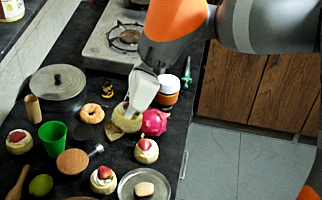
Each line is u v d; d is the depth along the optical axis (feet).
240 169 7.725
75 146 4.396
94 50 5.104
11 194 3.801
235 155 7.954
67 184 4.058
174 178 4.181
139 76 3.019
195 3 2.880
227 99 7.740
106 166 4.235
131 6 5.869
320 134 2.397
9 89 4.611
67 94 4.634
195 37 3.076
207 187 7.394
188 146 8.037
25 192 3.971
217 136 8.269
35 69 5.205
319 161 2.396
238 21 2.552
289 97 7.418
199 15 2.944
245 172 7.684
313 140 8.156
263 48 2.587
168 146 4.472
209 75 7.426
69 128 4.570
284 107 7.602
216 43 6.922
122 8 5.818
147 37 3.040
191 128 8.379
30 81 4.757
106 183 3.927
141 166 4.261
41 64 5.310
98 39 5.270
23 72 4.881
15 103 4.794
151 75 3.157
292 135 8.174
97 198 3.966
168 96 4.626
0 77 4.363
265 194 7.374
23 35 4.712
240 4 2.549
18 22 3.779
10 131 4.492
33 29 4.943
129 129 3.321
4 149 4.317
